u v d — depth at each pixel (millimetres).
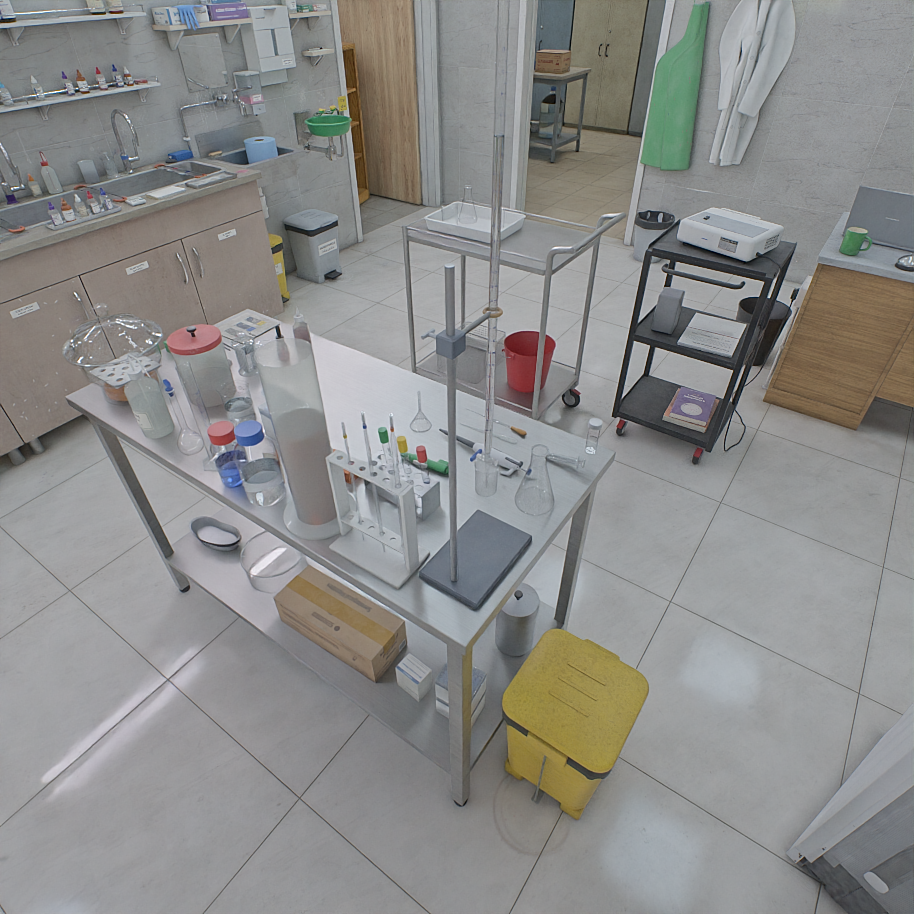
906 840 1128
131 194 2993
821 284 2527
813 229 3799
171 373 1625
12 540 2292
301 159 3934
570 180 5914
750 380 3105
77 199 2422
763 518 2344
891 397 2601
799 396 2838
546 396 2690
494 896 1405
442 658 1671
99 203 2886
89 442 2758
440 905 1393
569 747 1277
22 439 2580
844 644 1911
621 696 1354
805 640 1924
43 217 2711
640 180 4250
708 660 1874
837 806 1312
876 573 2129
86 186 2808
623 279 4087
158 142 3141
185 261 2894
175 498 2464
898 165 3377
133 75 2919
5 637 1960
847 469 2562
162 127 3129
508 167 4804
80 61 2715
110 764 1645
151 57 2955
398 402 1508
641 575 2135
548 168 6258
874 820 1175
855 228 2443
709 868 1443
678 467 2583
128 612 2033
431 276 4153
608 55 7031
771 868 1441
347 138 4171
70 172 2855
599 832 1507
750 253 2039
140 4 2702
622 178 5956
